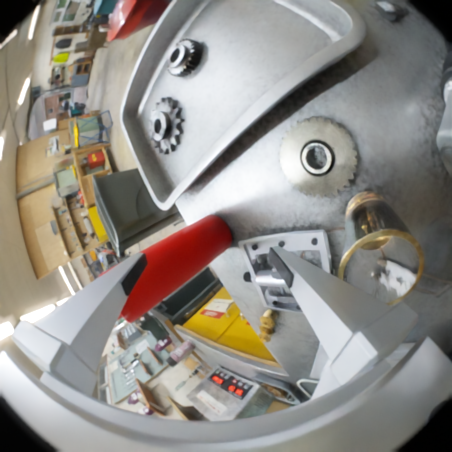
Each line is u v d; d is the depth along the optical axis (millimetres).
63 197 2182
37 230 1721
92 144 2932
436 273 60
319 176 115
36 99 1919
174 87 169
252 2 60
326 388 121
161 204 223
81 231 2405
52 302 1687
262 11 65
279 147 134
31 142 1675
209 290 1277
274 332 246
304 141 111
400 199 81
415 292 80
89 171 2758
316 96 94
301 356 228
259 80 111
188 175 163
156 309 1355
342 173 102
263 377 369
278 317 223
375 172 90
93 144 2951
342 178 104
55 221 1934
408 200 76
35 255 1582
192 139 188
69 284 3427
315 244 135
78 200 2503
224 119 151
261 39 87
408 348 74
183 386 894
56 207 2121
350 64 62
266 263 197
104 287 54
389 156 77
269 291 213
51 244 1898
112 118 2358
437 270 59
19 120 1198
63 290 2642
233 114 142
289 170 129
